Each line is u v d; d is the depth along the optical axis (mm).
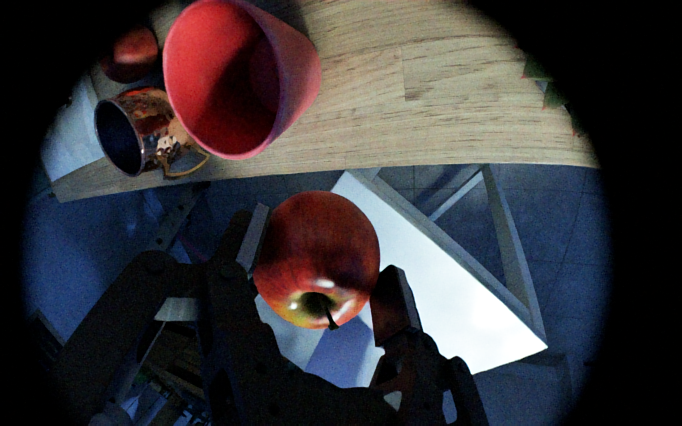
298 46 167
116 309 54
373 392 77
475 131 198
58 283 1399
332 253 100
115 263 1728
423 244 305
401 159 237
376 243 115
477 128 196
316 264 100
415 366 89
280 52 140
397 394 84
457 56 173
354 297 113
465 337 360
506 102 176
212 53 193
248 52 221
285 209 113
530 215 985
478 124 194
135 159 295
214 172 341
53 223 1348
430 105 201
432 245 301
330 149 259
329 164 269
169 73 176
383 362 110
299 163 283
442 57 177
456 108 194
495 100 179
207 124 207
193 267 77
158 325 75
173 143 263
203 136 201
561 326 1188
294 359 617
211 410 72
